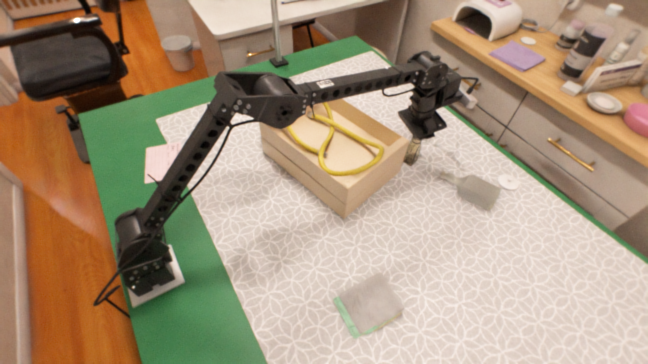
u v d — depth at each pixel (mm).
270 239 863
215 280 793
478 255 854
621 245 886
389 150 887
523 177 1025
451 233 892
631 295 801
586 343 729
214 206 921
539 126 1214
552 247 875
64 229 1721
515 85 1233
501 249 867
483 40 1342
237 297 770
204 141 579
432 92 804
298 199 945
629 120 1022
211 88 1260
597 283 817
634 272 839
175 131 1102
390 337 723
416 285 798
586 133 1087
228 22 1574
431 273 819
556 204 964
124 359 1359
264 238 864
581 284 814
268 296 770
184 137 1086
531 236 894
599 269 841
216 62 1784
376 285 774
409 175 1015
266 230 879
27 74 1590
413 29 2087
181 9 2570
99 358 1359
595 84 1112
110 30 2981
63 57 1679
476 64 1341
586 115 1062
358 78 680
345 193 821
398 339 721
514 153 1347
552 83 1168
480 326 744
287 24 1663
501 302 779
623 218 1090
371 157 959
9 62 2344
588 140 1090
